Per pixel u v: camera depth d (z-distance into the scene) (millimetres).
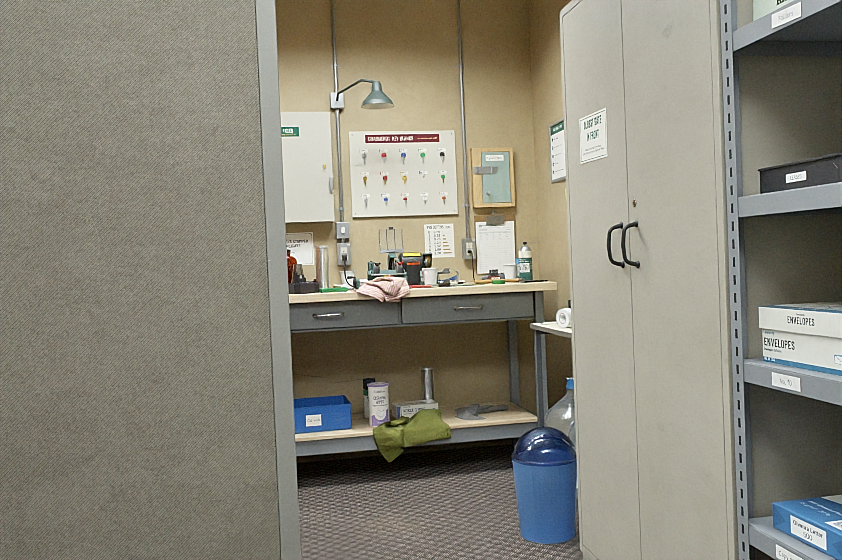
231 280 1370
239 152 1370
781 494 1714
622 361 2208
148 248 1344
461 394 4225
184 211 1354
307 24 4048
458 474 3711
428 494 3416
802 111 1711
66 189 1319
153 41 1341
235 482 1376
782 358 1563
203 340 1363
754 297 1696
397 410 3841
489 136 4234
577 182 2476
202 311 1362
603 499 2387
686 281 1842
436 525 3014
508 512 3131
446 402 4211
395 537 2903
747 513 1640
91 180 1326
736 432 1666
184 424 1359
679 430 1907
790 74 1704
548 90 4021
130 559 1346
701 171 1755
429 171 4160
